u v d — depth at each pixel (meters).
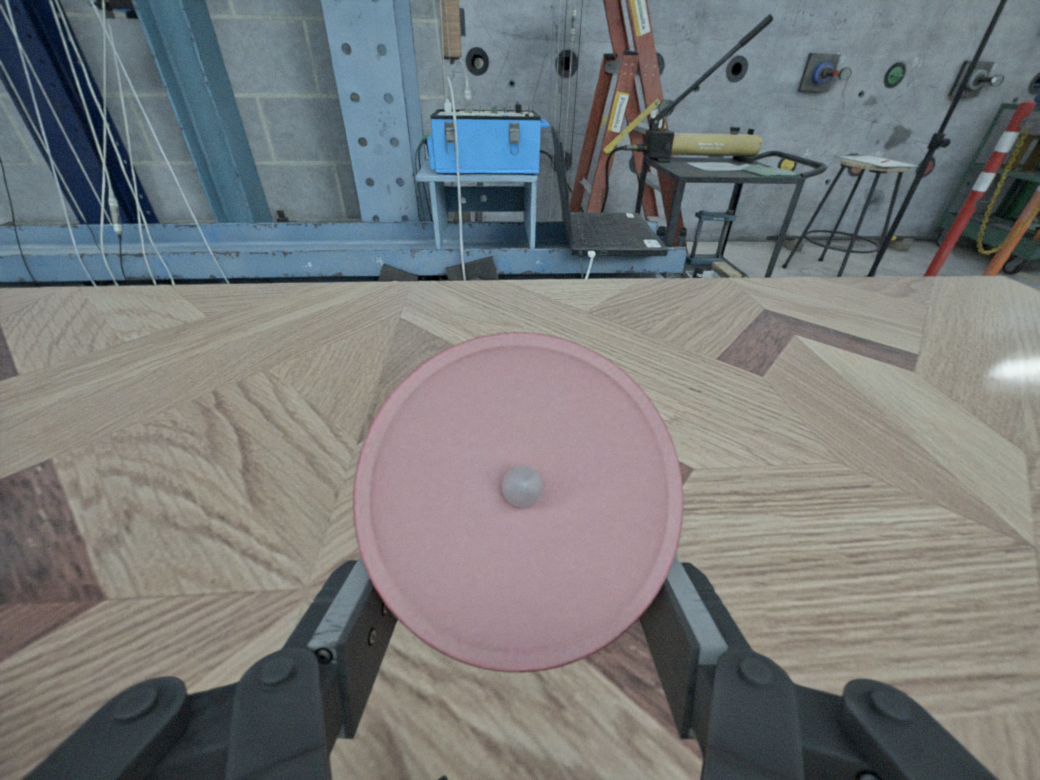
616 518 0.102
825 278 0.689
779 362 0.483
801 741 0.067
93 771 0.057
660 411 0.409
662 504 0.100
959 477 0.348
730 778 0.053
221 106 1.167
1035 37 2.524
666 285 0.651
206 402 0.406
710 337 0.526
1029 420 0.409
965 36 2.497
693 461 0.357
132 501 0.313
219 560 0.277
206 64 1.106
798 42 2.457
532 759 0.200
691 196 2.914
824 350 0.506
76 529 0.293
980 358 0.500
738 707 0.067
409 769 0.196
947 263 2.850
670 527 0.098
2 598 0.253
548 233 1.338
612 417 0.107
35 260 1.031
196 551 0.282
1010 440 0.385
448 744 0.204
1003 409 0.422
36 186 1.503
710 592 0.101
